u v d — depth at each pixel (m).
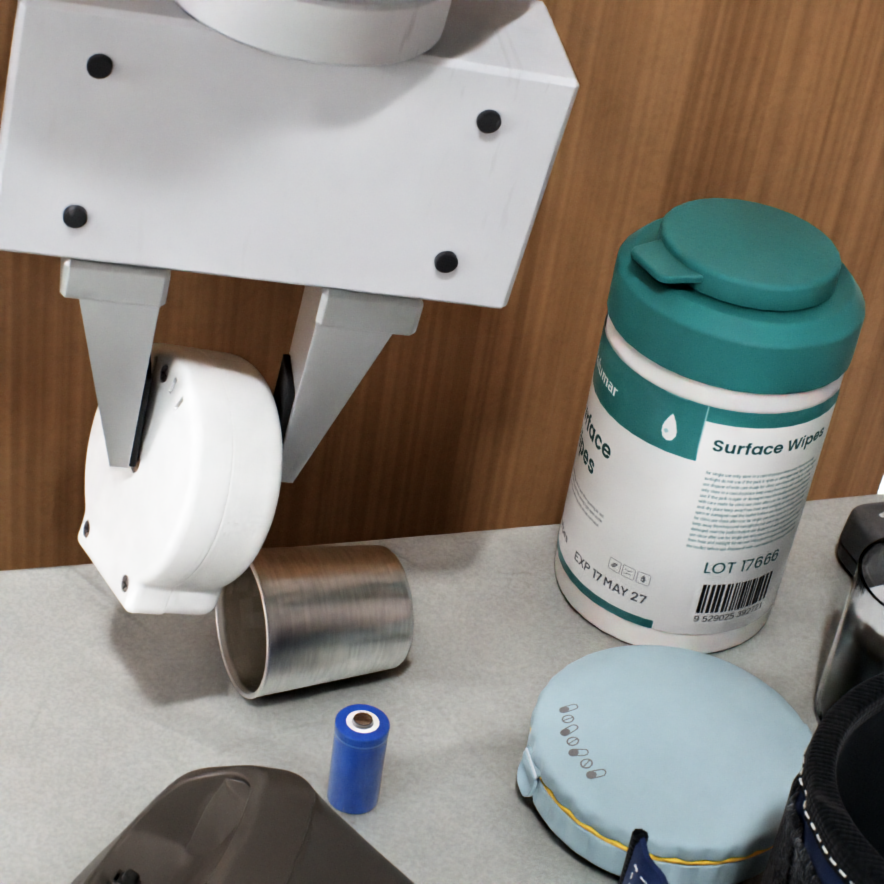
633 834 0.396
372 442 0.769
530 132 0.440
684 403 0.588
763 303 0.576
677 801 0.538
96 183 0.428
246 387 0.500
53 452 0.704
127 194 0.431
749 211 0.616
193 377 0.491
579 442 0.644
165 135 0.423
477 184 0.447
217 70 0.414
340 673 0.588
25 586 0.622
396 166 0.440
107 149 0.423
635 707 0.567
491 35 0.441
